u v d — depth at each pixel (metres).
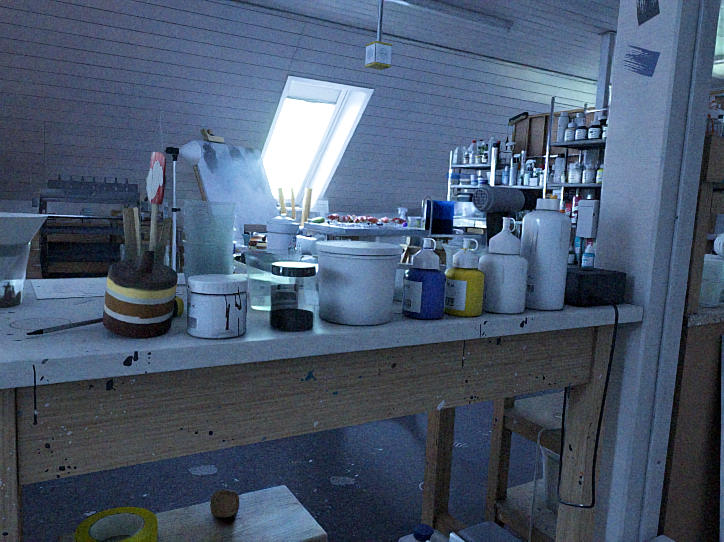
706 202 1.259
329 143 6.161
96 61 4.367
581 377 1.162
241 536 0.965
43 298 0.951
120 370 0.673
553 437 1.606
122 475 2.159
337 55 5.046
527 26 4.626
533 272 1.068
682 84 1.141
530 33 4.810
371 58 2.726
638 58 1.182
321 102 5.723
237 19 4.477
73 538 0.937
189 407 0.760
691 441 1.342
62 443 0.687
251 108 5.188
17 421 0.660
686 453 1.338
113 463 0.720
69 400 0.684
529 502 1.811
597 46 5.095
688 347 1.284
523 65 5.861
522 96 6.257
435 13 4.184
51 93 4.448
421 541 1.472
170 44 4.456
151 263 0.739
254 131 5.412
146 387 0.728
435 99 5.859
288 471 2.254
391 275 0.880
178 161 5.387
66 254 4.429
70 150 4.905
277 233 2.959
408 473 2.287
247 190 5.204
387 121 5.879
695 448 1.355
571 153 5.058
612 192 1.241
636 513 1.258
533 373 1.088
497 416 1.796
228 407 0.787
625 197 1.214
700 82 1.171
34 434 0.670
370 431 2.681
